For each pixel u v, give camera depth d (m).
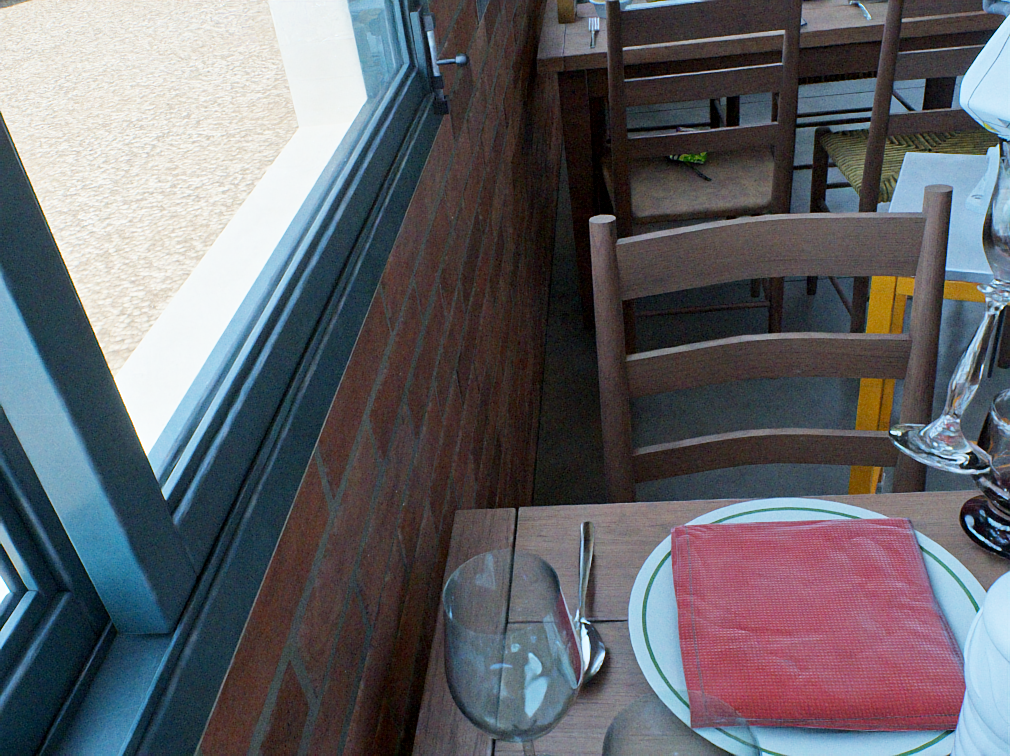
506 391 1.727
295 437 0.631
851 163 2.169
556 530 0.863
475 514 0.894
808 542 0.771
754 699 0.656
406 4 1.092
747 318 2.537
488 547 0.855
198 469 0.518
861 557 0.751
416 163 1.053
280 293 0.664
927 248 0.980
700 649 0.698
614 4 1.789
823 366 1.071
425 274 1.082
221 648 0.504
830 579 0.737
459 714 0.712
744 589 0.739
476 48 1.575
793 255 1.015
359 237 0.830
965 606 0.711
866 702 0.645
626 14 1.808
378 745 0.792
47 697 0.432
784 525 0.789
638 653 0.708
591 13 2.404
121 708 0.444
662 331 2.535
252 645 0.551
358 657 0.753
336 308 0.745
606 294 1.021
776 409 2.196
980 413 2.096
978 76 0.525
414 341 1.005
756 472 2.025
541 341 2.456
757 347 1.066
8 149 0.364
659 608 0.747
